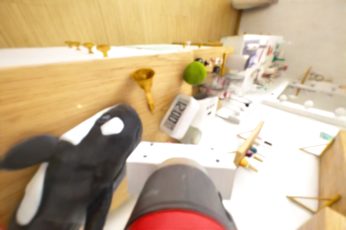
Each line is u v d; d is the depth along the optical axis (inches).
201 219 2.85
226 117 35.05
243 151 18.89
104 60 9.35
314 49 63.27
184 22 52.95
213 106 26.43
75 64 8.28
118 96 11.08
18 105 7.19
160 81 13.74
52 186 7.70
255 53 42.42
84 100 9.38
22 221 7.43
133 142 9.77
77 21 30.76
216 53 26.21
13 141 7.57
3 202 8.26
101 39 35.35
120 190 15.53
